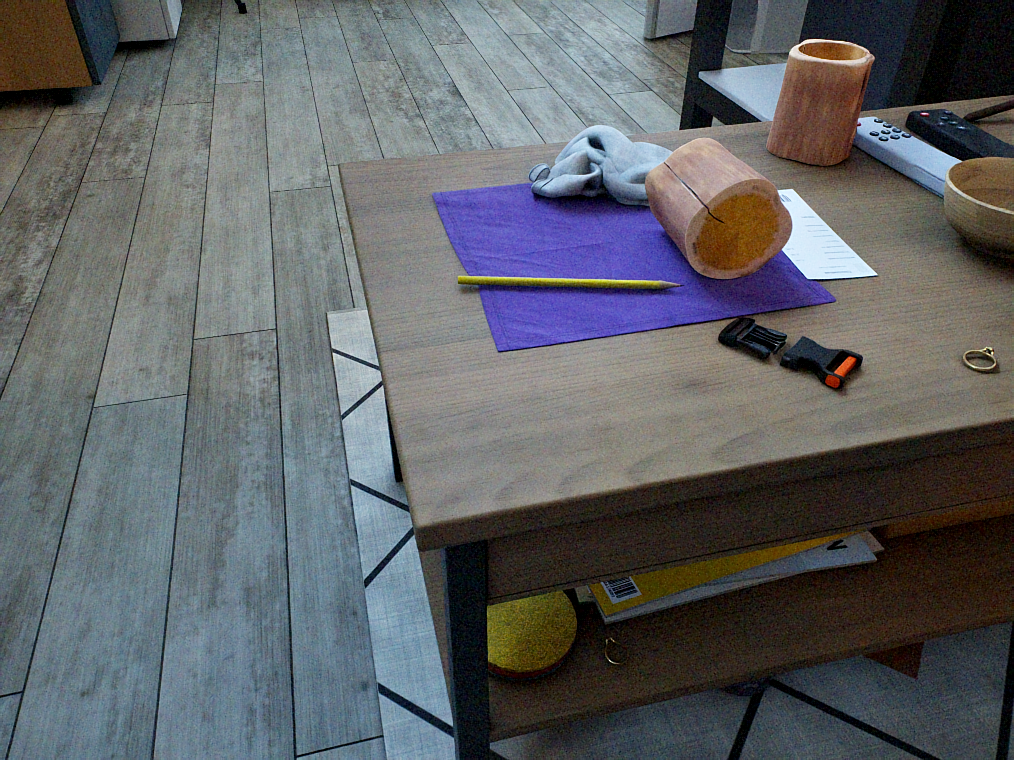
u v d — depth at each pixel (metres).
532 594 0.534
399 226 0.708
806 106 0.787
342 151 1.910
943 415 0.510
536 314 0.597
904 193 0.759
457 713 0.592
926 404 0.518
